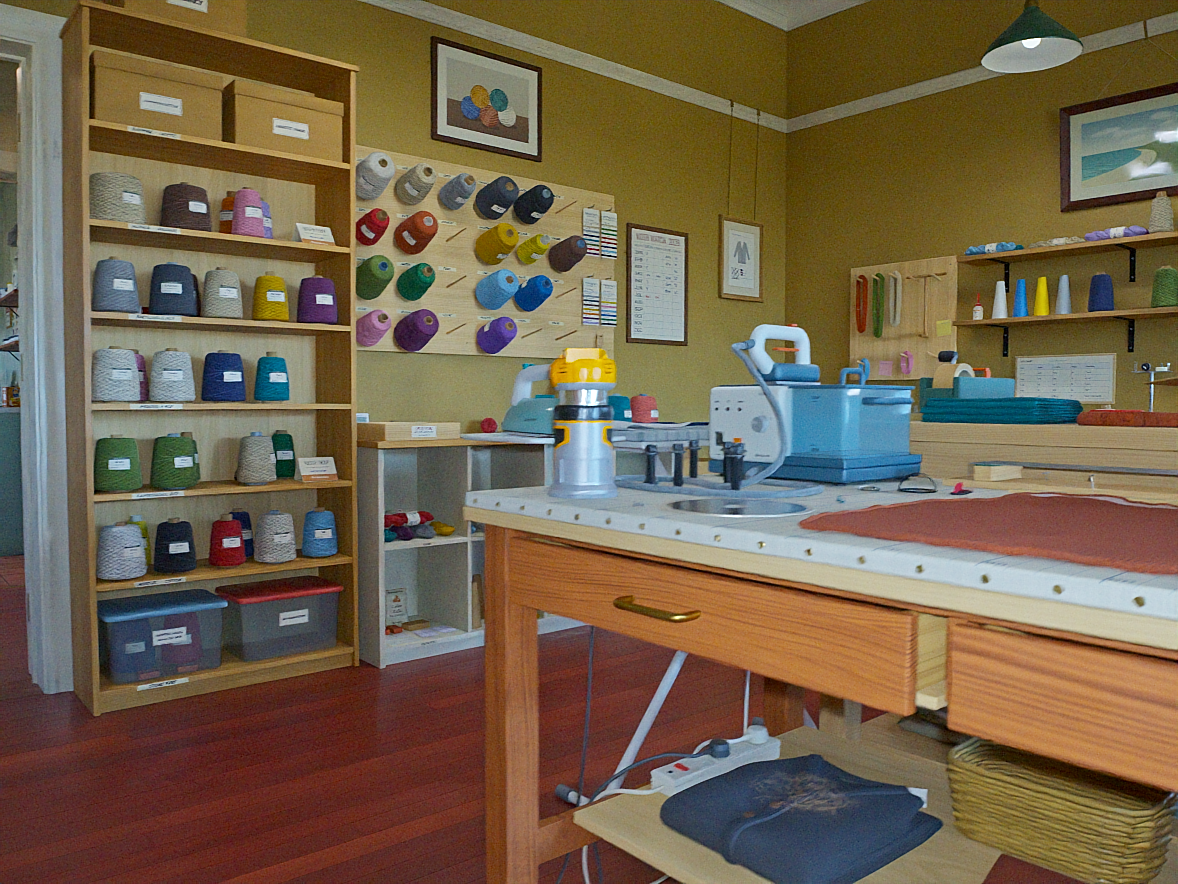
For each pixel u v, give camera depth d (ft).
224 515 9.647
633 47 14.346
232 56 9.673
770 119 16.486
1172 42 11.933
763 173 16.526
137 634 9.241
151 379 9.140
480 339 12.349
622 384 14.448
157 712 8.804
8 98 14.074
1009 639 2.515
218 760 7.637
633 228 14.432
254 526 10.612
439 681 9.901
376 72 11.500
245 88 9.426
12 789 6.970
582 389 4.170
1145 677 2.246
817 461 4.897
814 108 16.410
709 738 8.231
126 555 8.857
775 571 3.019
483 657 10.851
